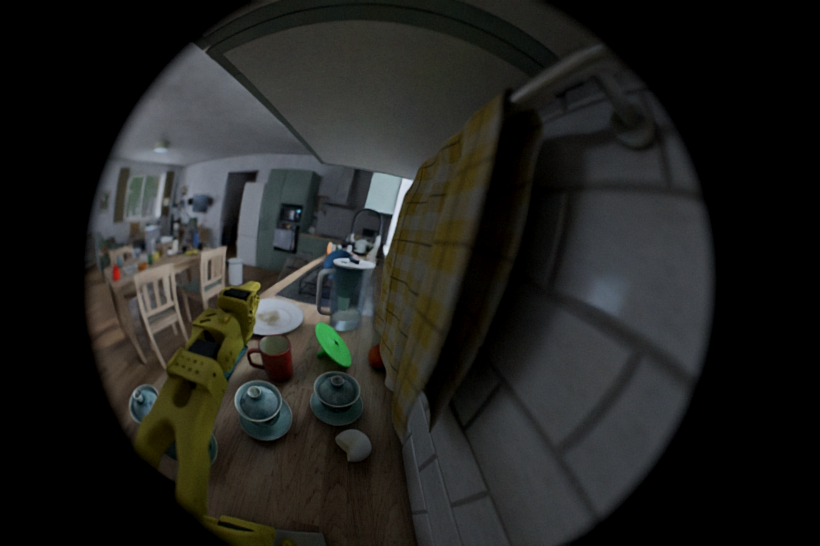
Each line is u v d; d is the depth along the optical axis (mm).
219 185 2867
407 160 342
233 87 556
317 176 3109
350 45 58
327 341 445
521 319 111
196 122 750
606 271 51
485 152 77
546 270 95
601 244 54
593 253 60
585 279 64
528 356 95
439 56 67
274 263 3207
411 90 122
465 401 145
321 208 3400
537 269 104
